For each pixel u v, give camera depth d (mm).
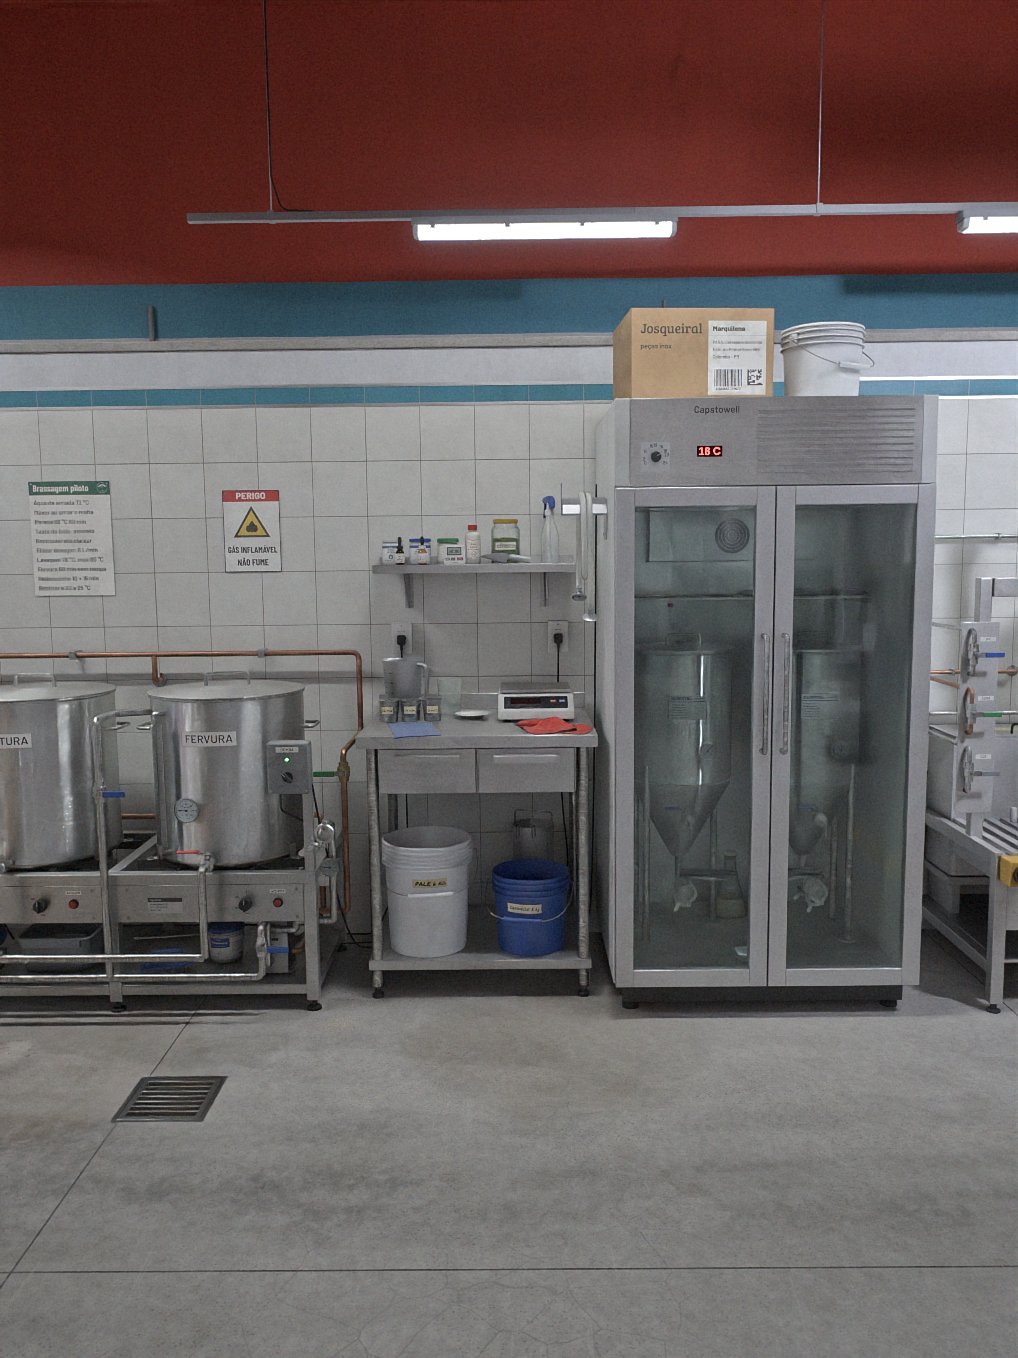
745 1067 2979
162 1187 2436
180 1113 2774
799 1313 2007
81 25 6480
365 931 4081
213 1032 3239
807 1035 3174
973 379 3825
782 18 6449
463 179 6570
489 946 3578
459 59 6489
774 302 6644
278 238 6618
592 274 6631
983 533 3889
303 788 3257
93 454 3876
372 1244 2224
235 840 3365
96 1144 2620
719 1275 2116
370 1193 2404
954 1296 2048
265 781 3393
